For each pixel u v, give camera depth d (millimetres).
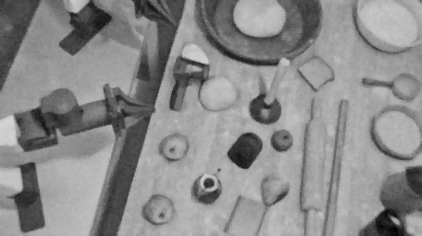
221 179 1248
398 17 1500
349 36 1510
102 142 1341
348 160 1305
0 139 871
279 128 1333
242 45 1440
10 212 1224
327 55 1467
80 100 1397
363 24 1414
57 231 1213
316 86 1386
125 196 1896
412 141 1303
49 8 1545
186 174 1246
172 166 1253
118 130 969
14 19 2430
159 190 1219
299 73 1420
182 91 1299
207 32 1467
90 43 1494
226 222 1195
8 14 2442
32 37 1486
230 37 1450
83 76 1436
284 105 1369
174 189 1224
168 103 1340
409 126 1325
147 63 2371
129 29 1532
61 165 1298
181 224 1183
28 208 1224
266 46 1446
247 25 1424
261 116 1315
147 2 1074
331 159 1302
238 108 1352
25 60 1445
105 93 928
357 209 1241
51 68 1439
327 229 1185
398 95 1393
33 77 1419
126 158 1972
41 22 1516
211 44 1447
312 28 1430
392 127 1317
